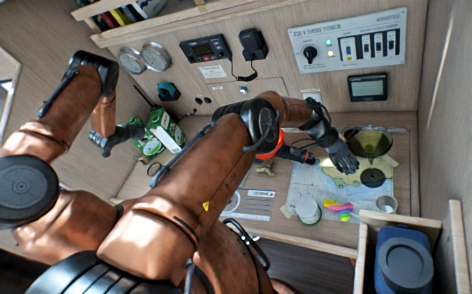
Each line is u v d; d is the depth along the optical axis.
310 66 0.867
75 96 0.553
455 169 0.306
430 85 0.559
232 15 0.788
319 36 0.773
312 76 0.909
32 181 0.435
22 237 0.431
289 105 0.569
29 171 0.436
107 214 0.501
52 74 0.966
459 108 0.293
